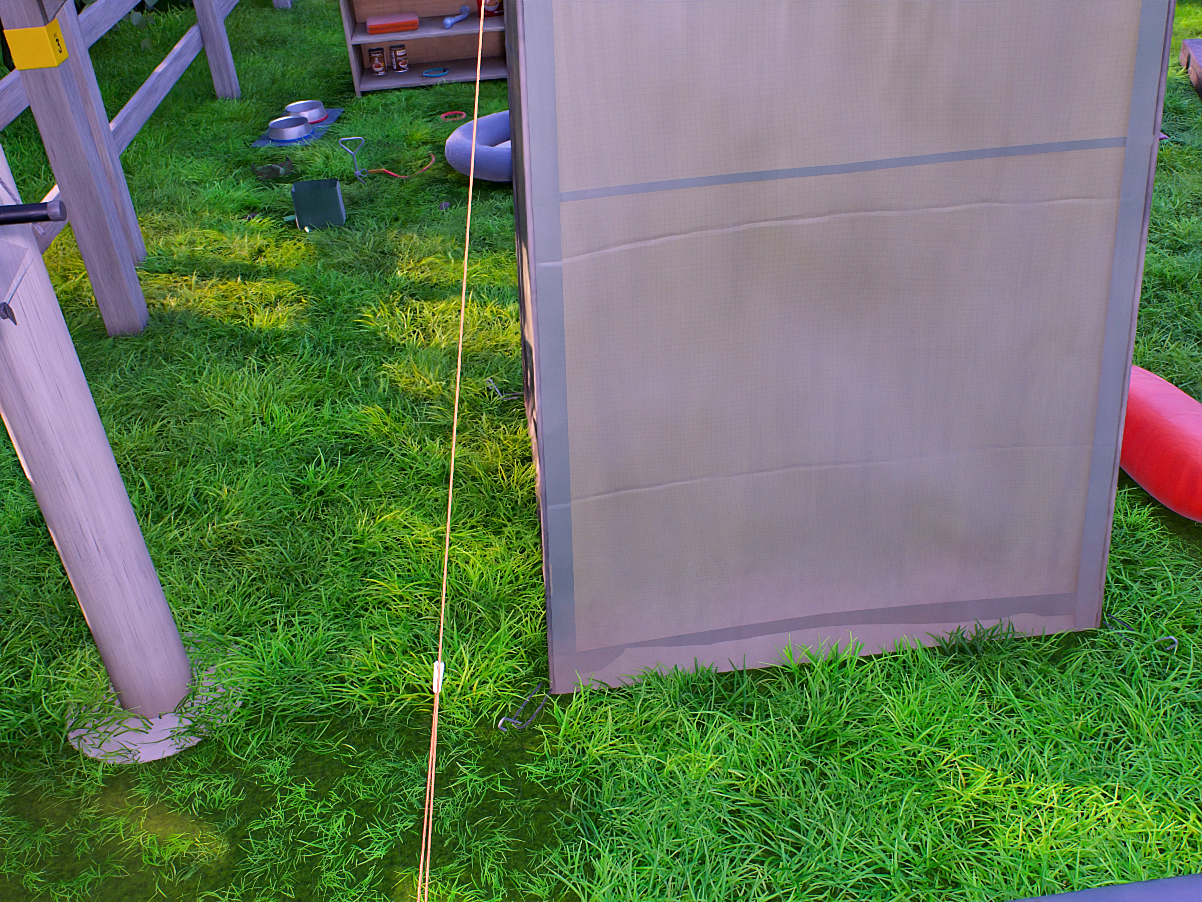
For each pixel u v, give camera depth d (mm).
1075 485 1933
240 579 2342
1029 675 1980
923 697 1938
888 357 1808
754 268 1708
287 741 1970
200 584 2316
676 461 1853
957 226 1703
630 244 1656
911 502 1948
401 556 2366
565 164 1574
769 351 1781
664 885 1691
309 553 2409
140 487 2622
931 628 2063
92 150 3084
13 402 1683
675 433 1826
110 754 1965
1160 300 3123
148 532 2467
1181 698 1914
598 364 1739
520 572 2262
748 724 1918
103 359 3212
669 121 1577
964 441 1896
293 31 6329
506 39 2332
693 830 1751
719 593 2002
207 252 3822
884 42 1565
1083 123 1629
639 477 1853
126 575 1891
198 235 3924
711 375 1787
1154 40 1564
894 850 1705
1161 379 2487
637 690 2020
